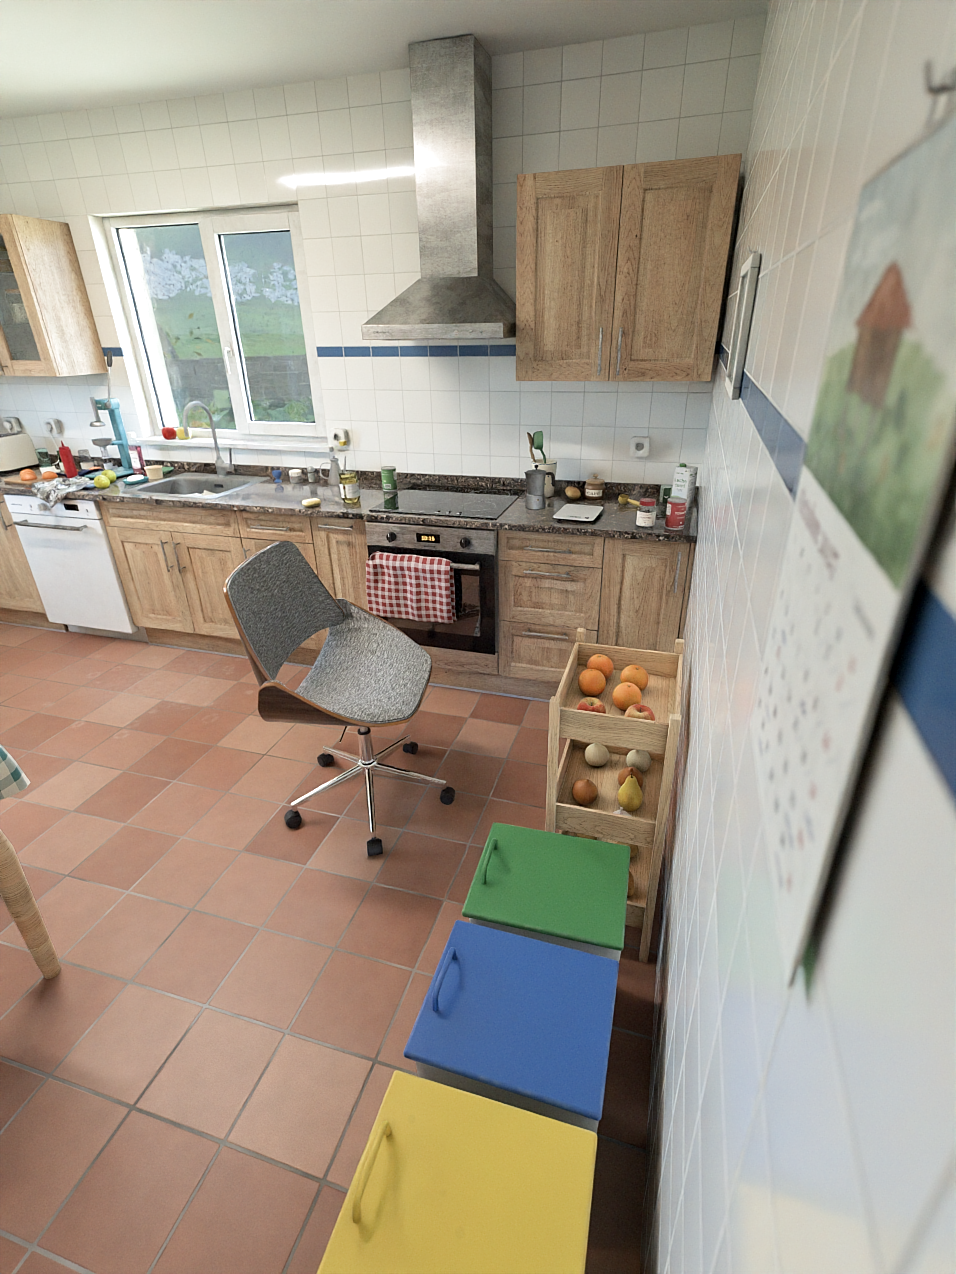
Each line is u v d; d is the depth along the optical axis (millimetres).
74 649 3644
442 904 1993
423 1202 941
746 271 1221
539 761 2629
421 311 2553
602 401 2882
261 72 2601
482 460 3164
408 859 2162
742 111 2332
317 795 2317
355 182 2807
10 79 2670
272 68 2563
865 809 273
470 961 1285
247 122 2837
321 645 3225
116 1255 1271
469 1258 886
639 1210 1311
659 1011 1454
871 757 273
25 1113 1499
